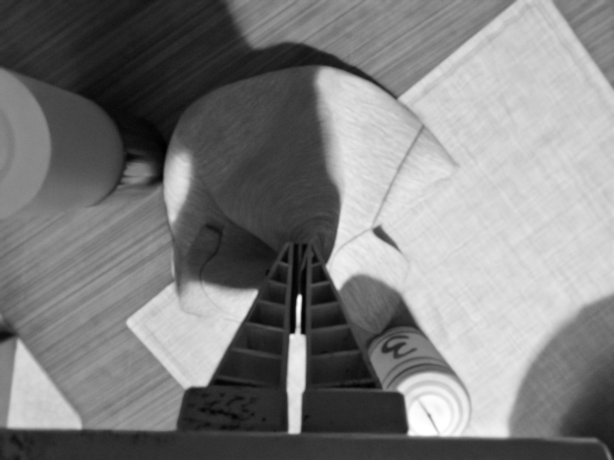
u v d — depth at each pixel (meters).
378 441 0.094
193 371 0.313
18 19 0.282
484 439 0.095
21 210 0.158
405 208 0.291
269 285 0.149
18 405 0.311
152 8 0.283
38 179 0.155
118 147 0.212
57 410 0.312
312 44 0.289
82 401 0.315
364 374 0.128
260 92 0.278
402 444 0.094
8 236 0.299
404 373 0.245
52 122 0.157
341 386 0.119
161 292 0.305
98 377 0.313
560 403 0.324
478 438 0.096
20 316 0.306
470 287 0.311
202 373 0.313
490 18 0.290
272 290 0.150
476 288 0.311
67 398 0.314
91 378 0.313
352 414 0.111
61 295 0.305
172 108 0.291
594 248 0.310
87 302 0.306
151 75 0.288
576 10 0.290
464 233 0.306
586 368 0.321
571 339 0.318
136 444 0.092
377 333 0.300
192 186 0.278
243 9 0.285
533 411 0.324
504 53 0.292
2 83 0.150
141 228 0.300
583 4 0.290
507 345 0.317
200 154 0.265
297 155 0.216
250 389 0.115
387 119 0.274
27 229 0.298
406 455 0.092
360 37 0.289
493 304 0.313
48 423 0.313
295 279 0.150
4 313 0.305
